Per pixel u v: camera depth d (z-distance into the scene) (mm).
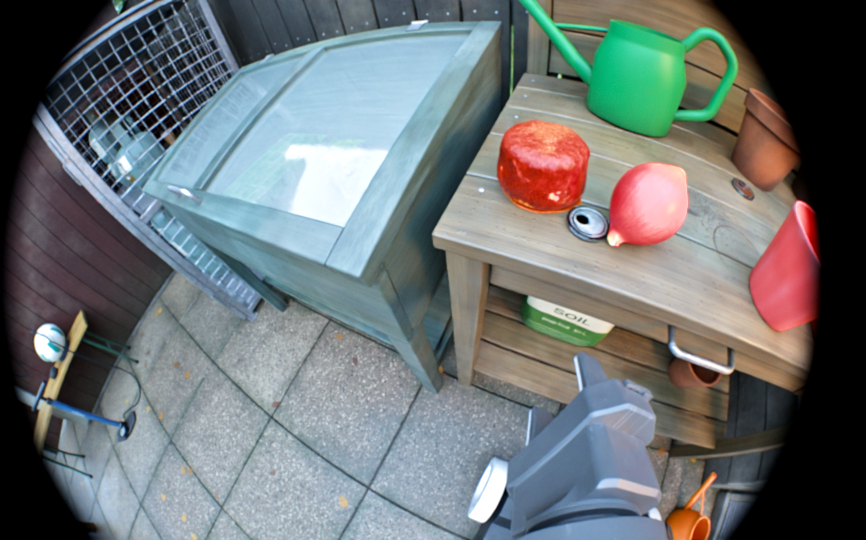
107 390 1175
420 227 345
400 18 549
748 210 196
